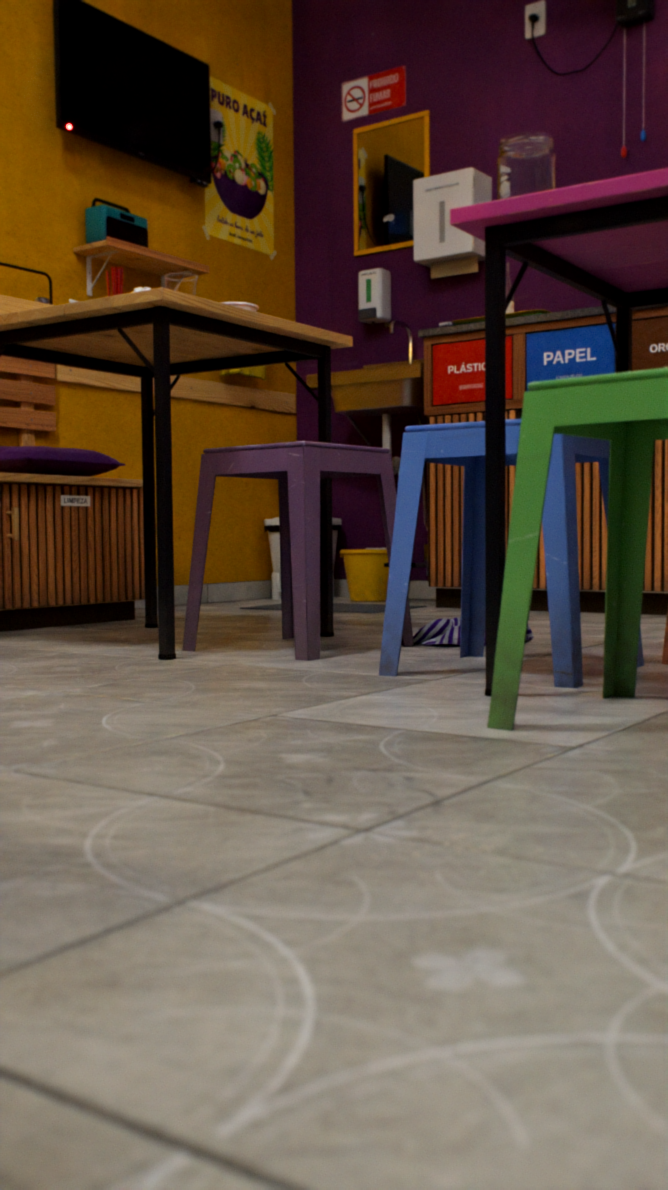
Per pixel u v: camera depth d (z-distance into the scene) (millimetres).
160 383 2326
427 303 4428
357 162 4568
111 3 3913
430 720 1557
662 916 755
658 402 1358
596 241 1844
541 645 2594
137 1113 504
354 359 4636
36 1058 558
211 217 4351
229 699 1778
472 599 2348
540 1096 516
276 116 4663
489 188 4229
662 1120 495
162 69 4000
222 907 780
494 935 721
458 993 631
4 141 3559
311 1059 554
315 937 720
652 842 936
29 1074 542
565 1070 541
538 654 2397
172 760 1298
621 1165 460
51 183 3714
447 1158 466
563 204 1638
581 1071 540
